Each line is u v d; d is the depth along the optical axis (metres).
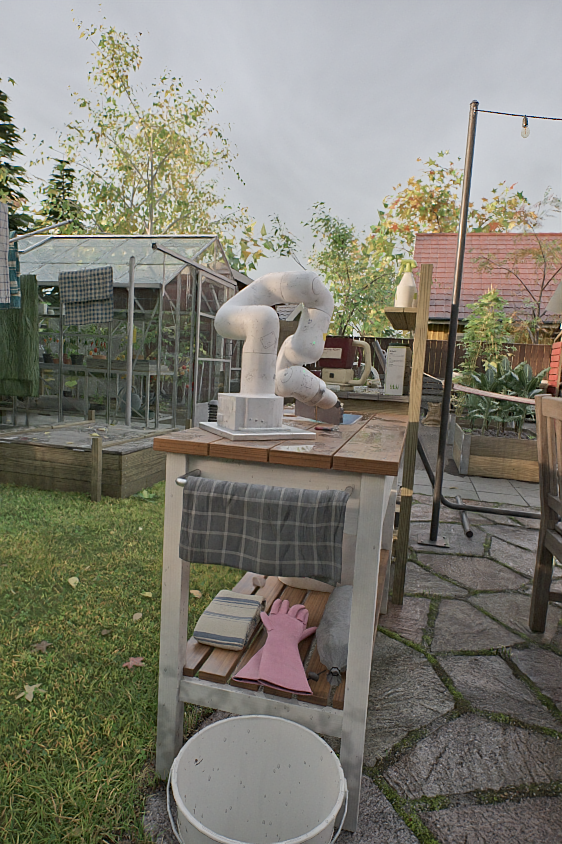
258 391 1.200
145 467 3.736
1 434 3.712
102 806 1.116
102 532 2.827
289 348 1.386
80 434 4.039
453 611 2.132
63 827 1.063
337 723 1.085
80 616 1.895
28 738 1.298
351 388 2.287
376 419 1.789
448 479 4.804
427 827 1.111
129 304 4.983
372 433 1.388
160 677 1.168
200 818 0.978
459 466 5.139
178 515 1.119
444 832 1.101
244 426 1.173
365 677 1.048
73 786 1.130
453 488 4.442
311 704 1.111
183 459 1.104
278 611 1.392
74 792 1.131
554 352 11.715
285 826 1.017
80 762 1.233
